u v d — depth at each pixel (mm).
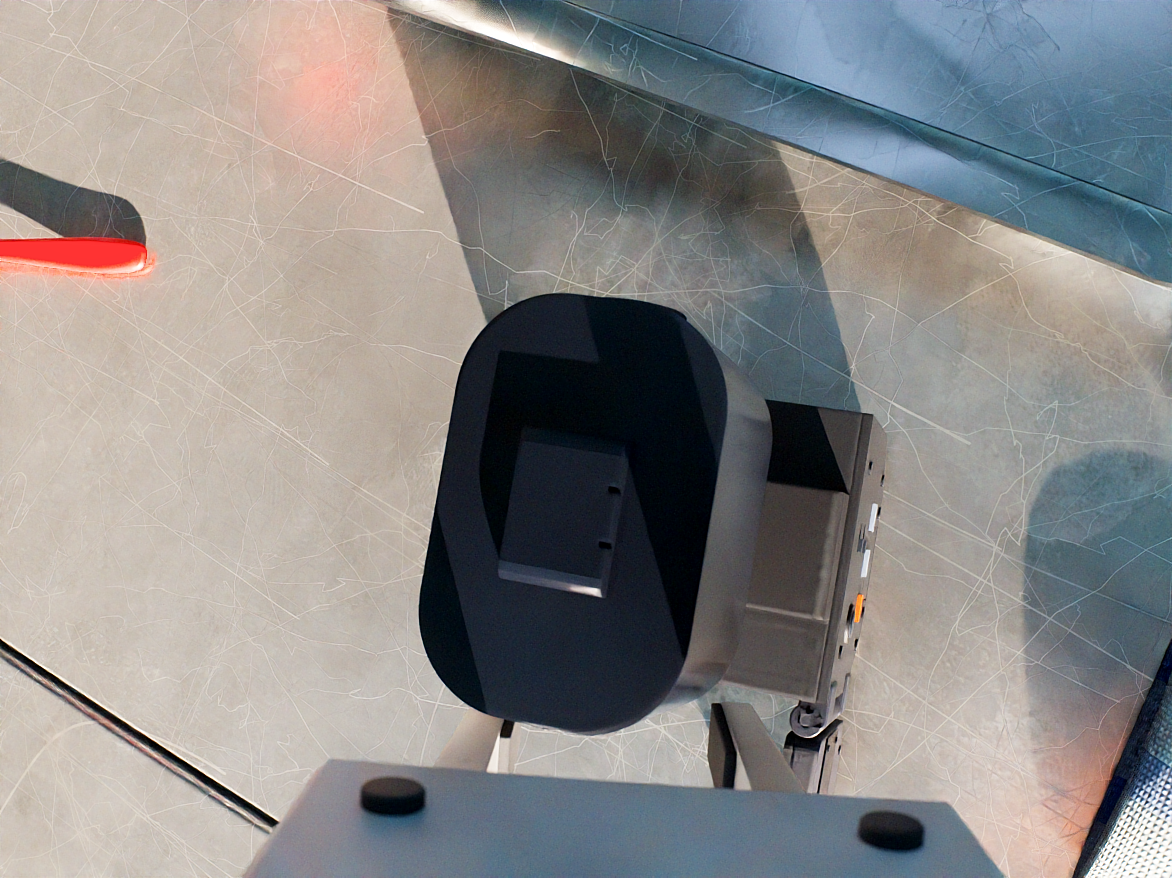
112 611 412
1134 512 323
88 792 408
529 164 383
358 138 402
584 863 107
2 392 435
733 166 364
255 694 393
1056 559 328
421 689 377
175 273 418
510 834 112
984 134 340
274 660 392
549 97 384
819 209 356
